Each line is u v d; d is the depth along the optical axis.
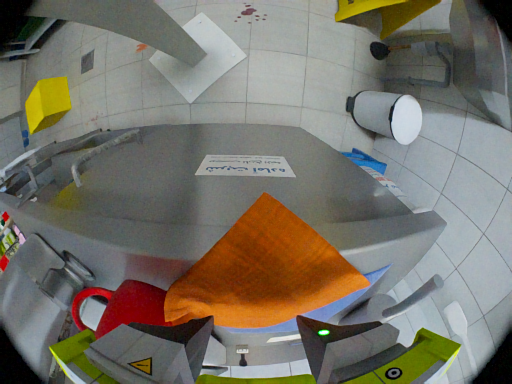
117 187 0.189
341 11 0.474
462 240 0.298
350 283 0.125
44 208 0.094
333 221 0.161
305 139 0.483
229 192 0.199
